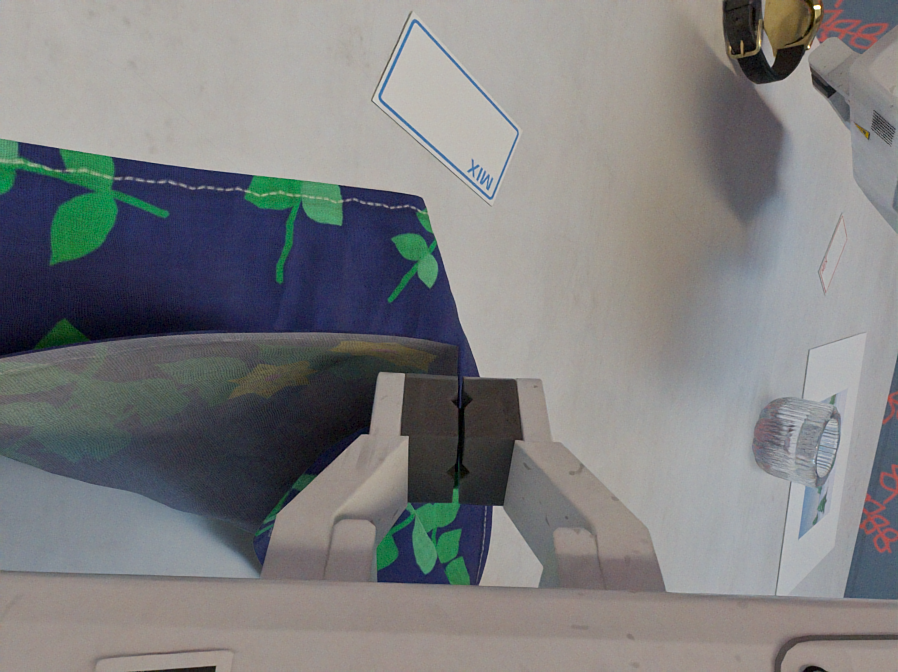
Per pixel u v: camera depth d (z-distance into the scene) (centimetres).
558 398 32.1
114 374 13.0
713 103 38.6
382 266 22.5
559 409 32.3
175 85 17.3
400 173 23.0
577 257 31.3
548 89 27.9
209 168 18.2
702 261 40.8
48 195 15.5
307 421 18.8
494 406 10.5
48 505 16.7
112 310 16.9
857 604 7.1
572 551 8.2
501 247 27.4
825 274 58.3
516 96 26.6
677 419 41.8
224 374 14.5
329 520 8.4
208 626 6.4
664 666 6.3
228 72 18.2
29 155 15.1
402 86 22.4
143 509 18.4
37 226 15.5
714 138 39.4
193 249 18.2
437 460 10.3
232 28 18.1
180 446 16.2
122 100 16.4
